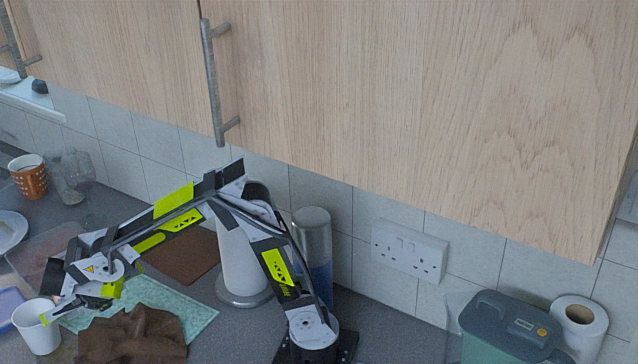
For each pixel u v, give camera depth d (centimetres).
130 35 86.0
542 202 64.1
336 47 68.3
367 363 120.3
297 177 129.5
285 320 131.7
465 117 63.9
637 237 95.1
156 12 80.9
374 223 124.1
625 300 101.8
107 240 97.8
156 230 95.9
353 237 129.4
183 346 124.5
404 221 119.4
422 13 60.7
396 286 129.9
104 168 169.4
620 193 63.4
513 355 93.1
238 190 94.6
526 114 60.1
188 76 83.8
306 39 69.9
